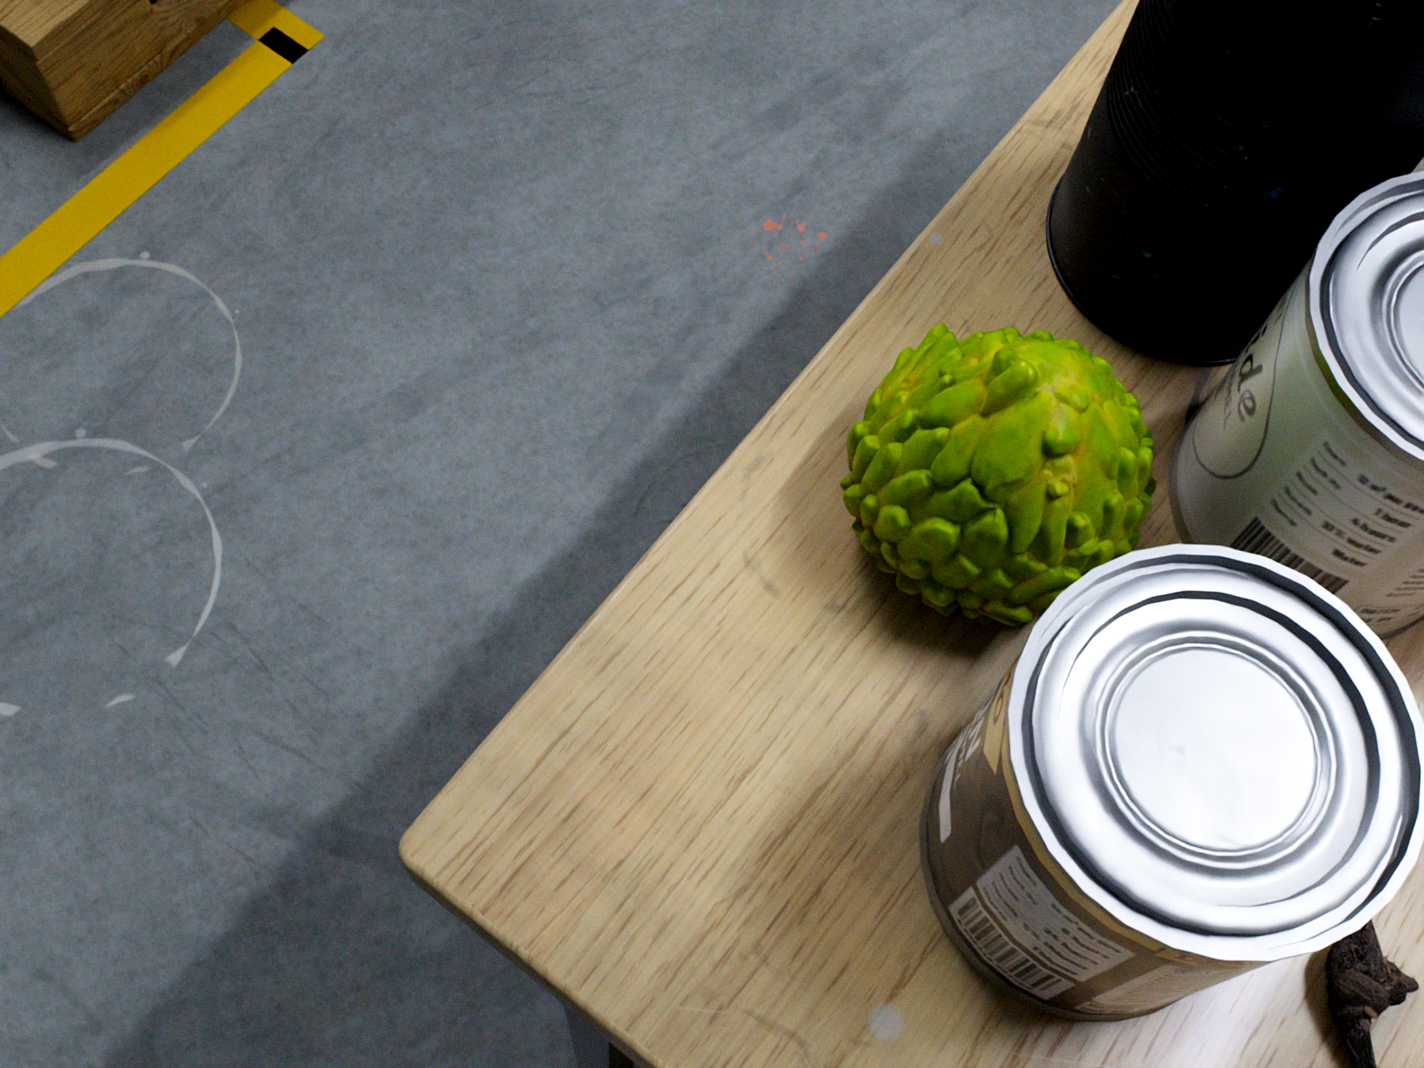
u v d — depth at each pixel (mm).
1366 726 380
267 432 1487
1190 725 378
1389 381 422
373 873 1329
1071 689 380
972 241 568
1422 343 427
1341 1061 460
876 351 546
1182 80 453
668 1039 449
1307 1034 462
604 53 1696
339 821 1344
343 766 1364
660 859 470
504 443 1500
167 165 1600
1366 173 456
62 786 1340
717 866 470
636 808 476
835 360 544
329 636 1410
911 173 1660
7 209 1567
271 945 1299
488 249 1586
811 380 540
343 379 1516
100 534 1435
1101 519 453
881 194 1646
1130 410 459
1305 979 469
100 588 1414
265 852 1330
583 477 1491
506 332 1549
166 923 1301
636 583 505
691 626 501
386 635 1414
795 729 489
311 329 1535
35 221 1563
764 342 1564
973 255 565
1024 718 377
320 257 1569
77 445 1469
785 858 473
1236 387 480
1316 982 469
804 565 512
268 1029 1273
